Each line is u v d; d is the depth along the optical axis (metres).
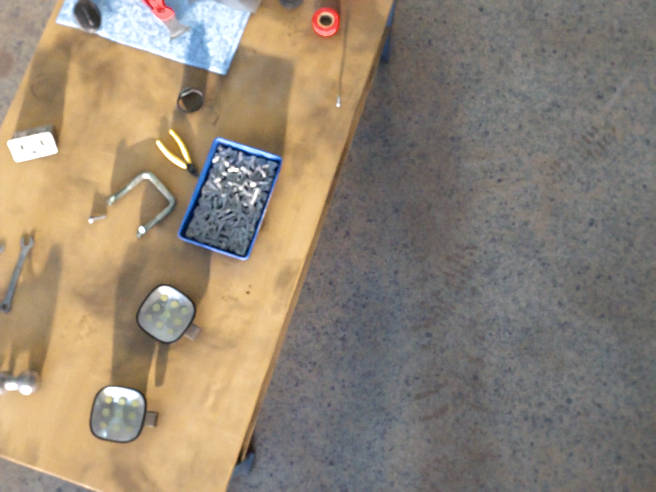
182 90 1.684
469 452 2.391
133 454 1.549
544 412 2.415
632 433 2.399
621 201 2.563
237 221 1.631
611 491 2.362
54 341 1.600
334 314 2.489
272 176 1.660
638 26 2.701
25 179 1.678
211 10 1.757
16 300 1.620
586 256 2.523
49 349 1.597
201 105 1.694
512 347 2.460
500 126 2.624
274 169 1.674
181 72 1.730
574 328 2.472
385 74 2.670
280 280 1.624
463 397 2.427
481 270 2.516
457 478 2.374
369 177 2.589
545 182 2.579
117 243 1.645
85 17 1.726
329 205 2.343
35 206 1.665
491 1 2.727
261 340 1.597
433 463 2.384
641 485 2.365
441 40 2.696
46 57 1.741
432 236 2.542
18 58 2.696
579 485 2.366
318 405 2.426
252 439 2.405
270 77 1.725
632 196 2.566
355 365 2.452
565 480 2.370
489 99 2.646
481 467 2.381
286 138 1.693
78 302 1.618
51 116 1.710
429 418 2.414
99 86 1.724
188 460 1.546
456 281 2.509
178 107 1.688
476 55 2.682
